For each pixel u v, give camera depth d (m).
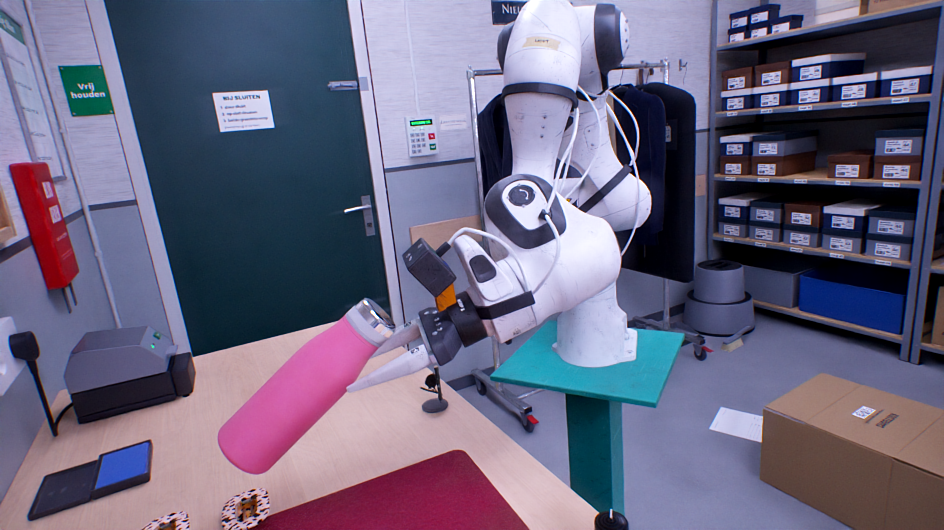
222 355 1.242
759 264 3.782
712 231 3.569
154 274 2.086
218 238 2.215
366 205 2.475
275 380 0.568
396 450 0.798
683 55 3.239
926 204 2.501
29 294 1.092
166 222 2.113
